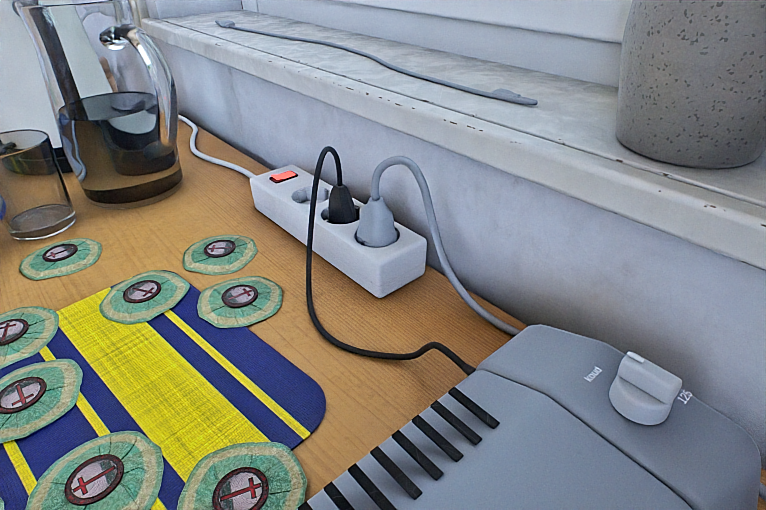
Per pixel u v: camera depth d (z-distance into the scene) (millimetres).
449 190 427
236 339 376
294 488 273
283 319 398
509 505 184
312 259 468
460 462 199
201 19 784
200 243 491
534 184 356
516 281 407
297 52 568
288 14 773
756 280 268
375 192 403
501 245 405
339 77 472
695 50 249
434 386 338
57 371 346
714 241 256
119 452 291
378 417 317
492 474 194
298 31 681
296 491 272
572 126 349
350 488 200
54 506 265
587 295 358
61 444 302
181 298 415
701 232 259
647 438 208
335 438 305
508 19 464
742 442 209
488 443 205
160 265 464
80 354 365
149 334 382
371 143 487
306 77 492
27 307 408
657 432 210
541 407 220
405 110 399
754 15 231
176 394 333
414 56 541
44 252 474
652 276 313
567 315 379
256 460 287
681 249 292
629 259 321
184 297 420
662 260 304
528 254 386
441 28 553
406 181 468
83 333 384
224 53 613
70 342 376
